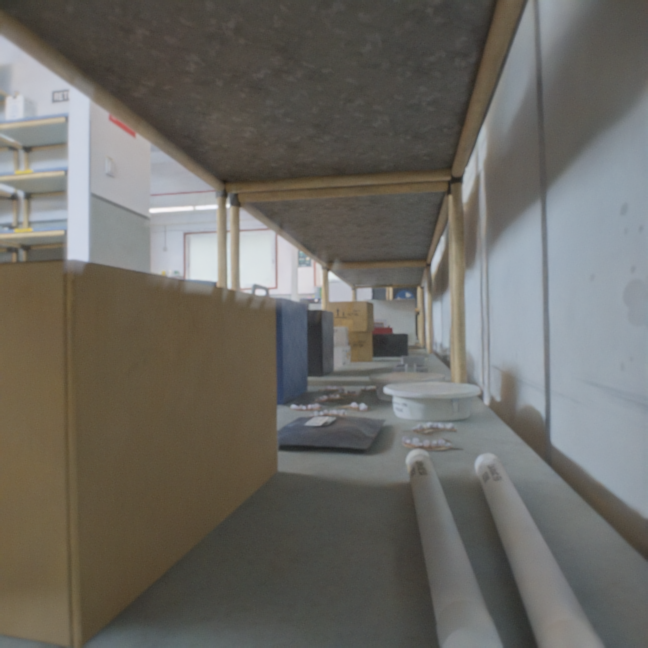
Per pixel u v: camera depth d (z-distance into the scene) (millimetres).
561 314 614
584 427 537
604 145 468
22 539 215
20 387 216
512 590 255
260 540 323
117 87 787
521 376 840
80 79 706
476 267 1367
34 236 2886
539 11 674
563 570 275
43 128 3013
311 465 504
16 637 217
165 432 282
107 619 227
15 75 3378
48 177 2975
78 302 214
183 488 301
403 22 630
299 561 293
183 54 697
